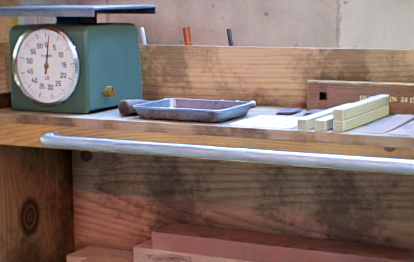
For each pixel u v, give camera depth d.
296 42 2.237
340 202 1.963
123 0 2.431
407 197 1.899
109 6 1.902
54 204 2.198
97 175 2.222
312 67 1.953
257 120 1.775
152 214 2.169
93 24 1.953
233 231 2.060
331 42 2.199
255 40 2.283
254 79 2.014
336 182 1.962
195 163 2.103
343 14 2.178
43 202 2.161
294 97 1.979
